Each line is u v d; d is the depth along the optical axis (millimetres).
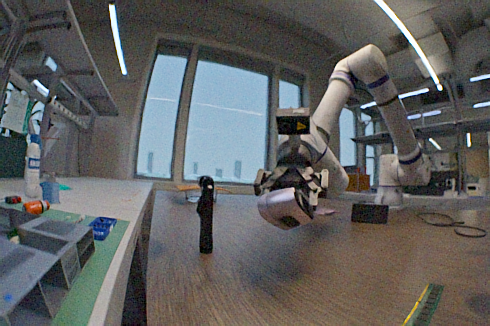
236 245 422
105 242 271
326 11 2477
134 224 436
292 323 152
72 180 1119
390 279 206
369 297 175
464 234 256
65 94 1166
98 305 112
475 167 4683
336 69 810
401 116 691
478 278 92
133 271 532
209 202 363
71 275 123
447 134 1622
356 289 204
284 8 2601
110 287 152
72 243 149
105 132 2233
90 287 133
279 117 385
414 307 117
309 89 3710
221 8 3026
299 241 462
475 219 344
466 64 1528
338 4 2229
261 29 3361
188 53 2877
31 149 363
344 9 2305
